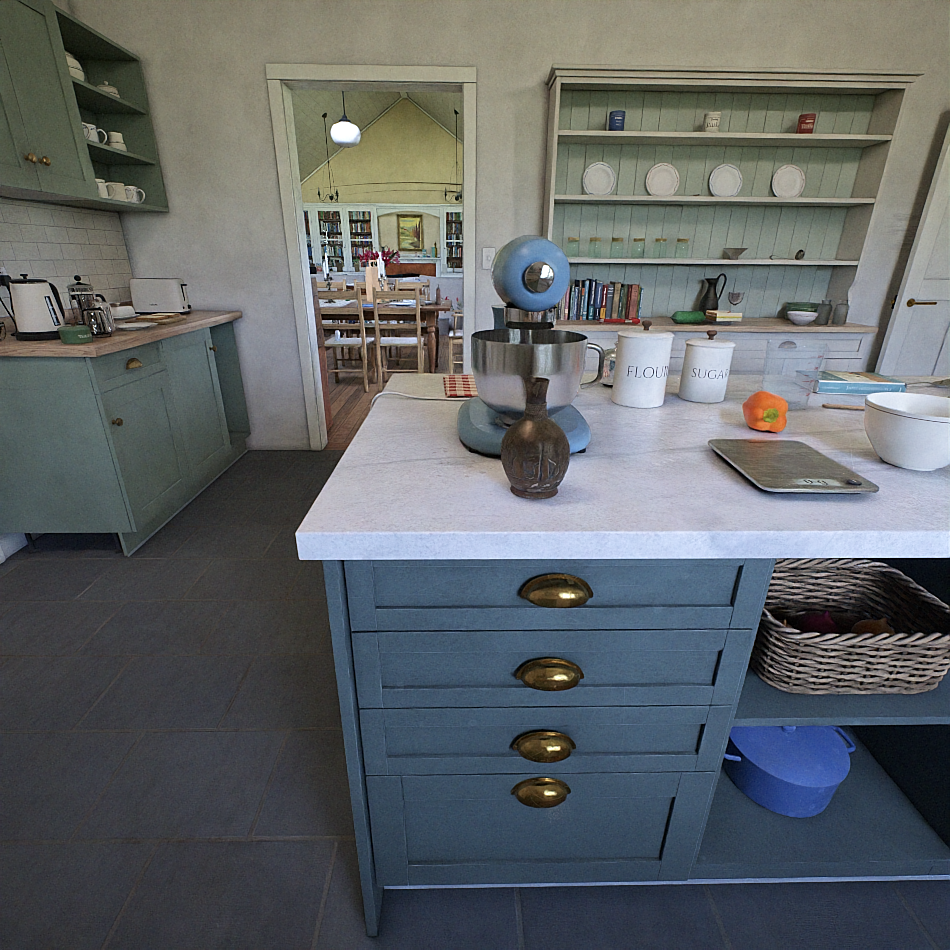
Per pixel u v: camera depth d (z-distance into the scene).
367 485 0.778
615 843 0.970
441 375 1.506
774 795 1.095
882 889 1.104
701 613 0.764
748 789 1.136
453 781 0.888
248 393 3.419
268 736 1.443
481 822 0.940
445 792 0.897
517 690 0.813
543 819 0.941
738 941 1.018
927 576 1.099
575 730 0.859
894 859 1.029
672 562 0.729
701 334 2.898
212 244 3.077
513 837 0.958
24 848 1.166
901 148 2.959
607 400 1.256
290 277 3.141
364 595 0.740
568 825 0.948
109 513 2.212
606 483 0.792
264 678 1.641
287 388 3.412
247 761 1.371
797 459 0.844
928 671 0.916
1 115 1.894
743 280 3.195
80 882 1.104
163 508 2.449
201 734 1.447
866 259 3.181
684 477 0.817
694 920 1.050
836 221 3.079
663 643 0.783
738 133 2.719
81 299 2.302
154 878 1.112
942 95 2.866
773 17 2.720
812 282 3.208
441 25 2.705
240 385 3.360
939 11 2.724
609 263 3.143
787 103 2.850
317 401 3.456
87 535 2.464
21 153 1.970
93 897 1.078
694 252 3.129
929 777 1.094
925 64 2.811
